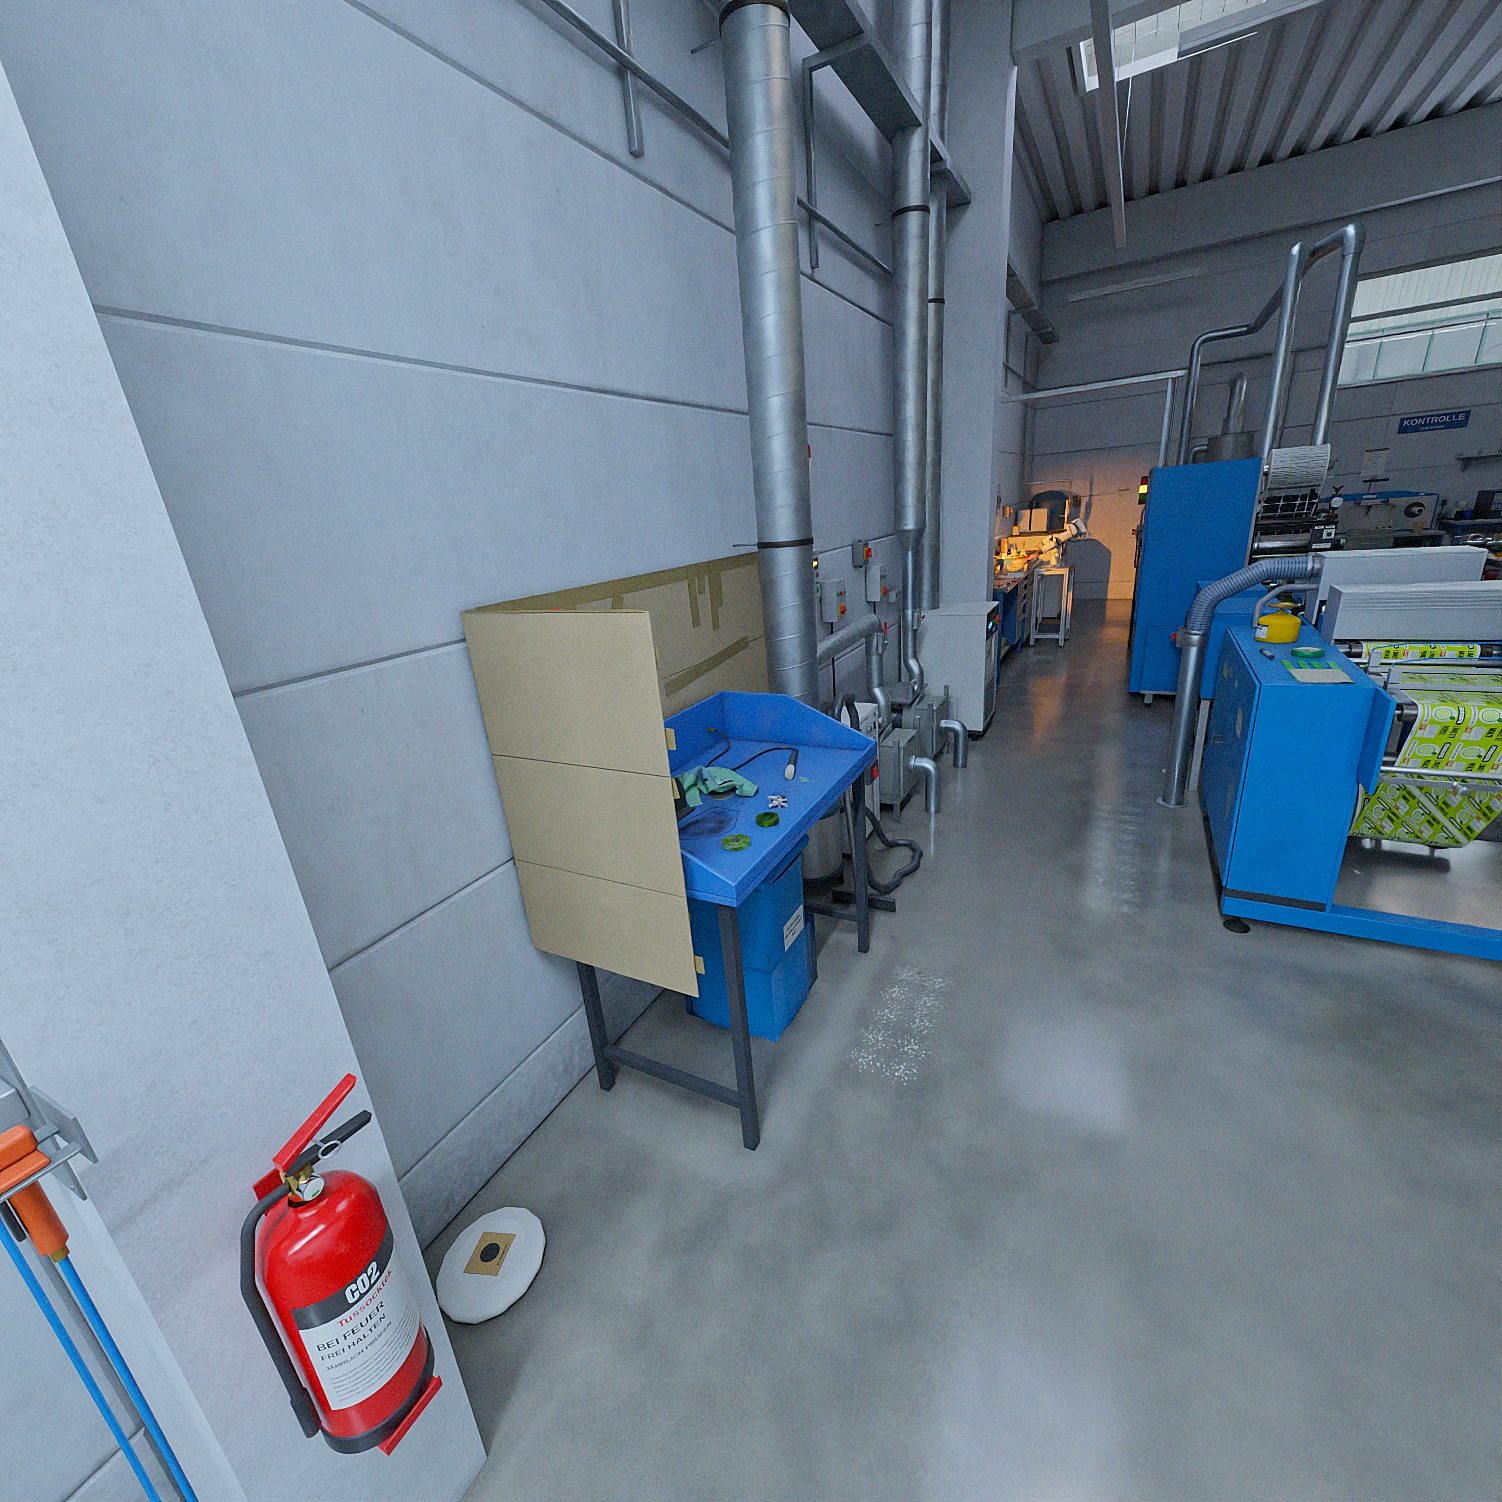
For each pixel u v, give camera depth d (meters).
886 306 4.225
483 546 1.768
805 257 3.214
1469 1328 1.493
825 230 3.375
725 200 2.595
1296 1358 1.460
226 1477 1.025
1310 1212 1.732
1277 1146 1.901
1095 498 10.124
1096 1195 1.807
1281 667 2.637
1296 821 2.551
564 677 1.595
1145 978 2.560
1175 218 8.549
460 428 1.680
